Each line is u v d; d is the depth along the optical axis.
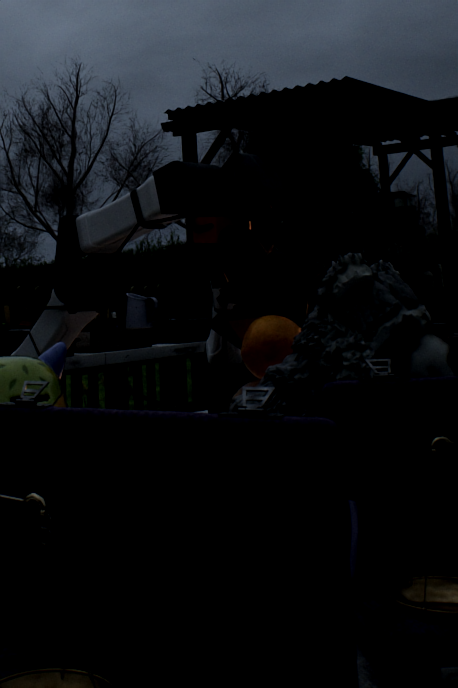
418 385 0.497
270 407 0.653
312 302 5.214
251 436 0.373
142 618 0.396
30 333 1.329
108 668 0.388
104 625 0.405
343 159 4.902
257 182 0.994
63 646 0.412
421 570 0.483
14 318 3.202
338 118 4.933
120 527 0.407
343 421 0.501
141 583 0.398
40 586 0.427
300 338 0.661
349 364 0.619
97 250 1.233
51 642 0.415
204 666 0.373
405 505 0.492
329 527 0.350
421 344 0.629
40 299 4.484
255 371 0.890
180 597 0.387
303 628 0.356
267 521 0.369
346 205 4.843
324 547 0.351
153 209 1.118
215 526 0.382
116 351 3.054
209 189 1.062
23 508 0.317
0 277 17.551
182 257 15.028
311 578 0.357
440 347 0.624
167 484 0.396
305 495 0.362
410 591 0.407
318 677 0.347
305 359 0.655
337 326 0.630
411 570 0.483
